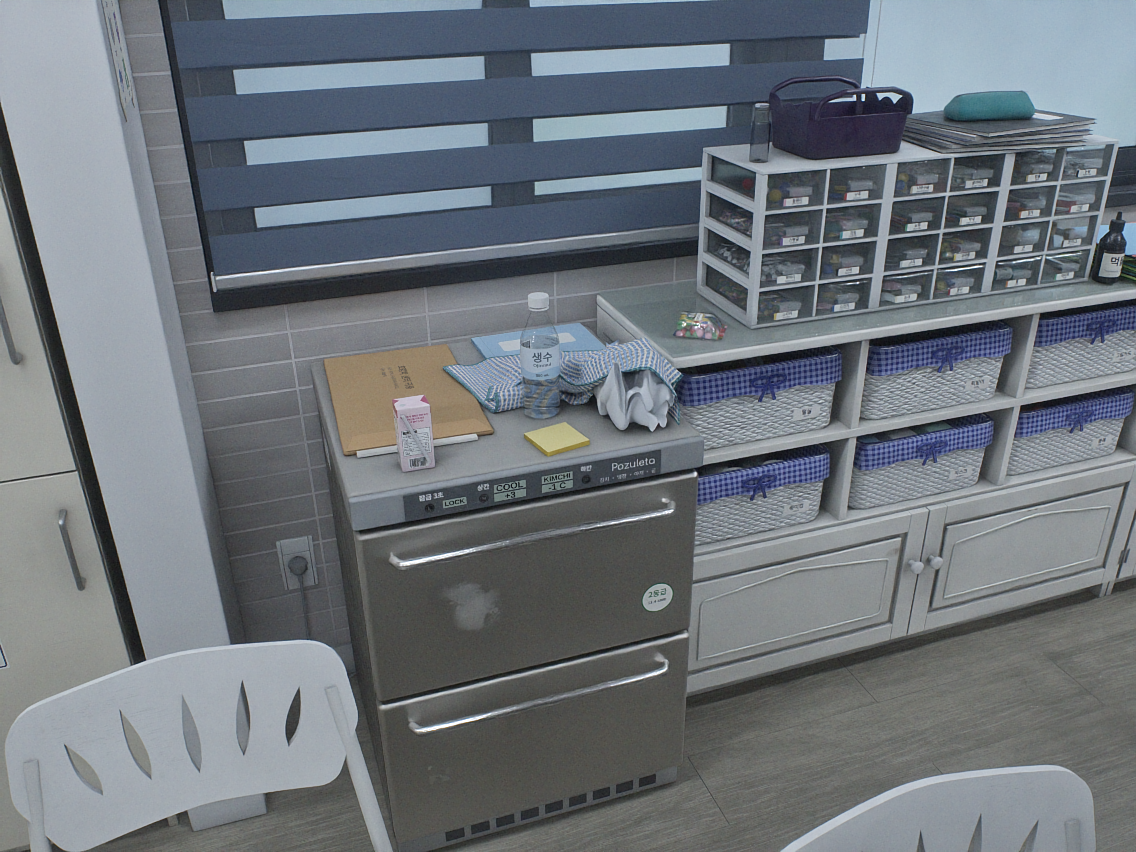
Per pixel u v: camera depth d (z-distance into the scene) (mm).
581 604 1622
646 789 1920
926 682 2181
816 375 1862
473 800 1734
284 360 1887
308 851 1798
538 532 1491
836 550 2049
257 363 1872
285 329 1862
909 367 1925
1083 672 2199
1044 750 1990
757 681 2195
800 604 2071
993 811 942
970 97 1864
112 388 1438
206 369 1845
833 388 1906
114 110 1285
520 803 1776
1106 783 1907
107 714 1082
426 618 1531
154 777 1116
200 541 1589
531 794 1776
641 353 1554
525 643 1618
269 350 1869
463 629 1564
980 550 2189
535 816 1831
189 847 1808
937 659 2250
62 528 1478
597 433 1569
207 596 1635
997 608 2297
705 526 1938
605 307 1973
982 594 2258
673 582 1668
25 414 1422
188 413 1620
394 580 1481
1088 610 2401
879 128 1758
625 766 1826
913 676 2199
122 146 1306
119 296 1387
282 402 1922
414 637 1539
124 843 1817
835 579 2074
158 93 1621
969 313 1883
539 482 1486
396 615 1510
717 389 1801
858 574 2091
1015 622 2365
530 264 1951
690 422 1827
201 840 1822
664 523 1606
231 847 1807
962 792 929
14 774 1040
